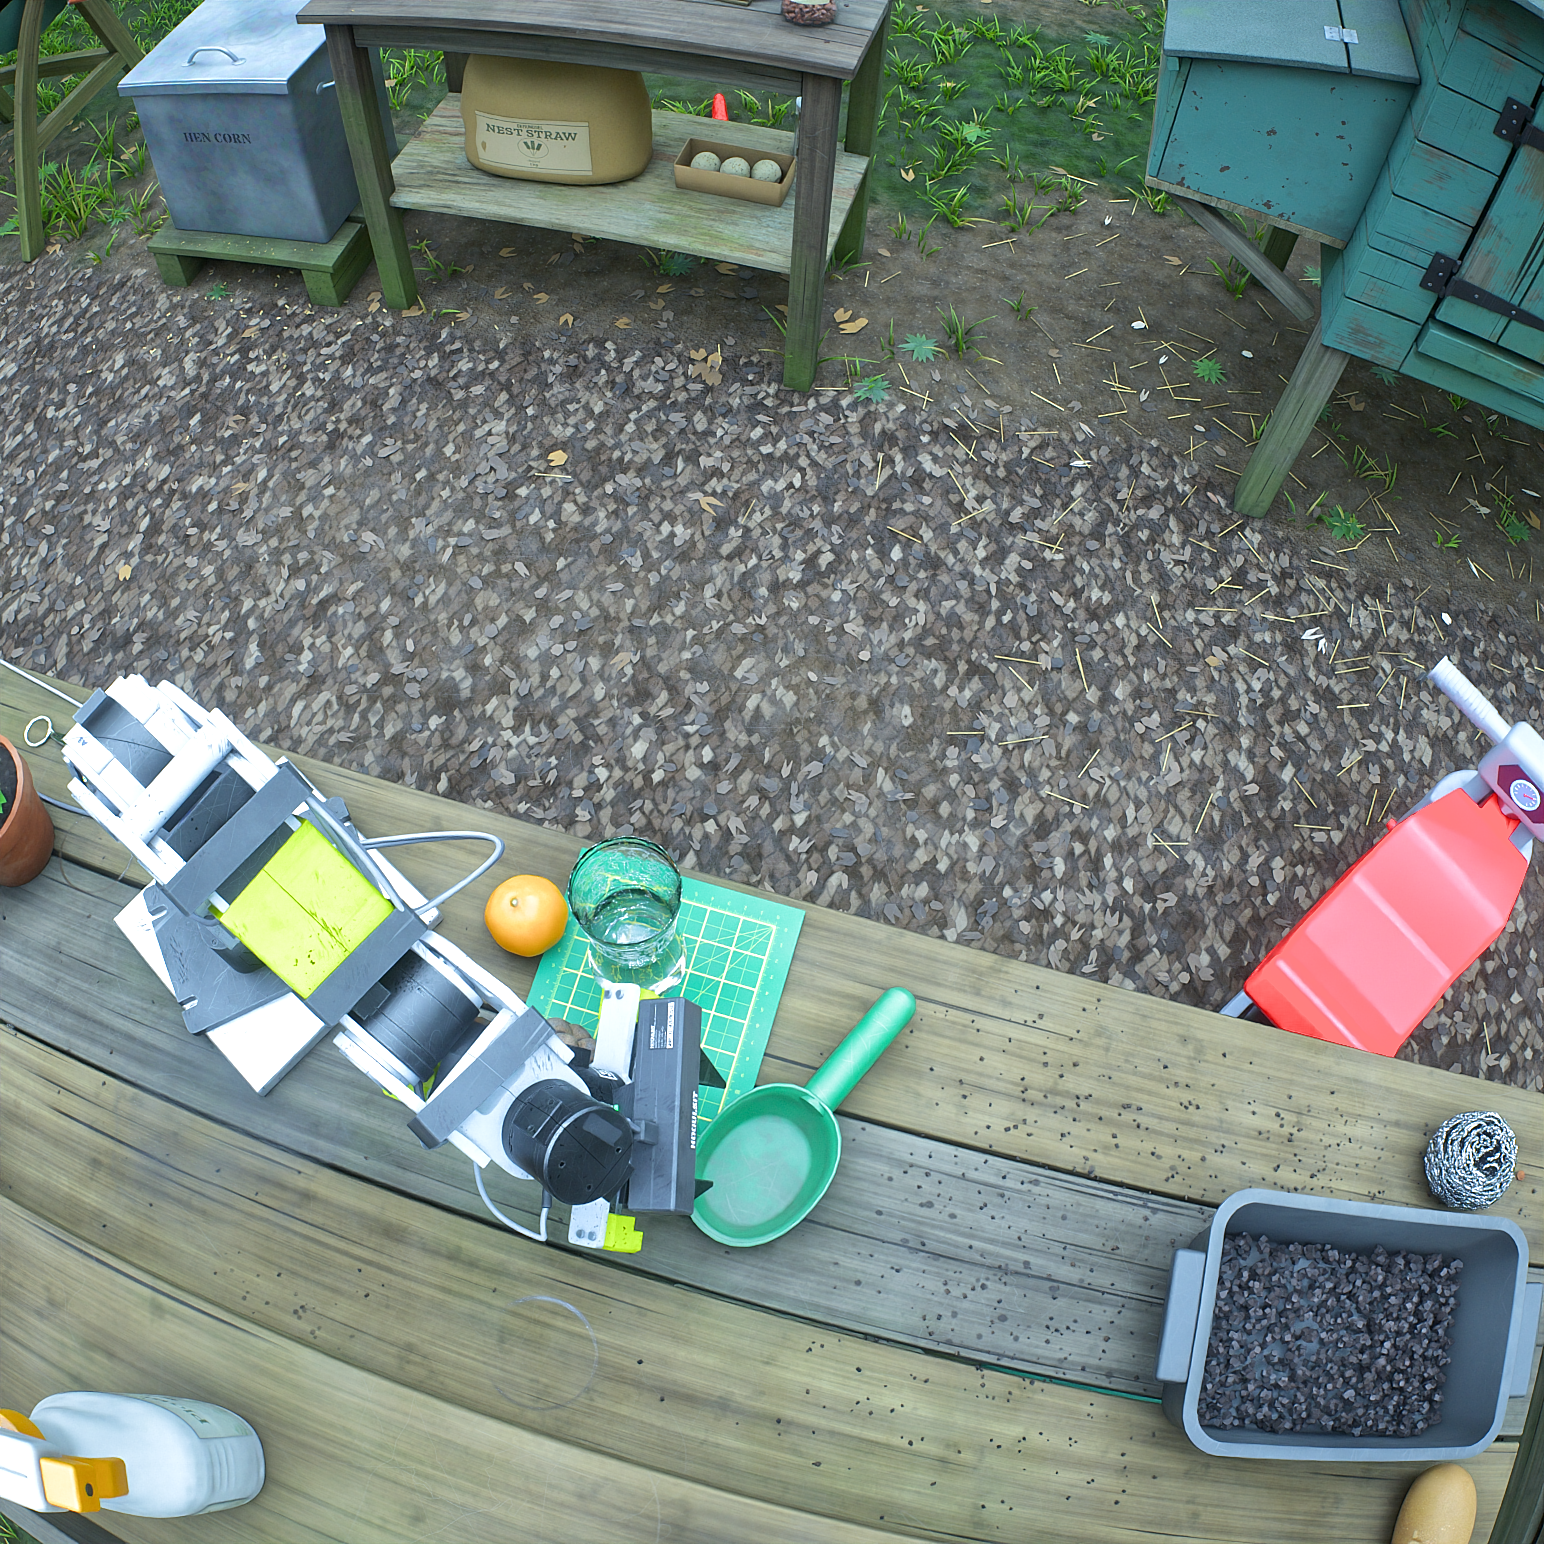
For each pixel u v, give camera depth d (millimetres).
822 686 2038
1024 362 2355
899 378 2322
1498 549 2243
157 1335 487
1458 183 1451
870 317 2387
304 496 2159
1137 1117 914
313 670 2010
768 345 2343
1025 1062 929
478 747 1965
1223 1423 792
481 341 2325
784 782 1965
